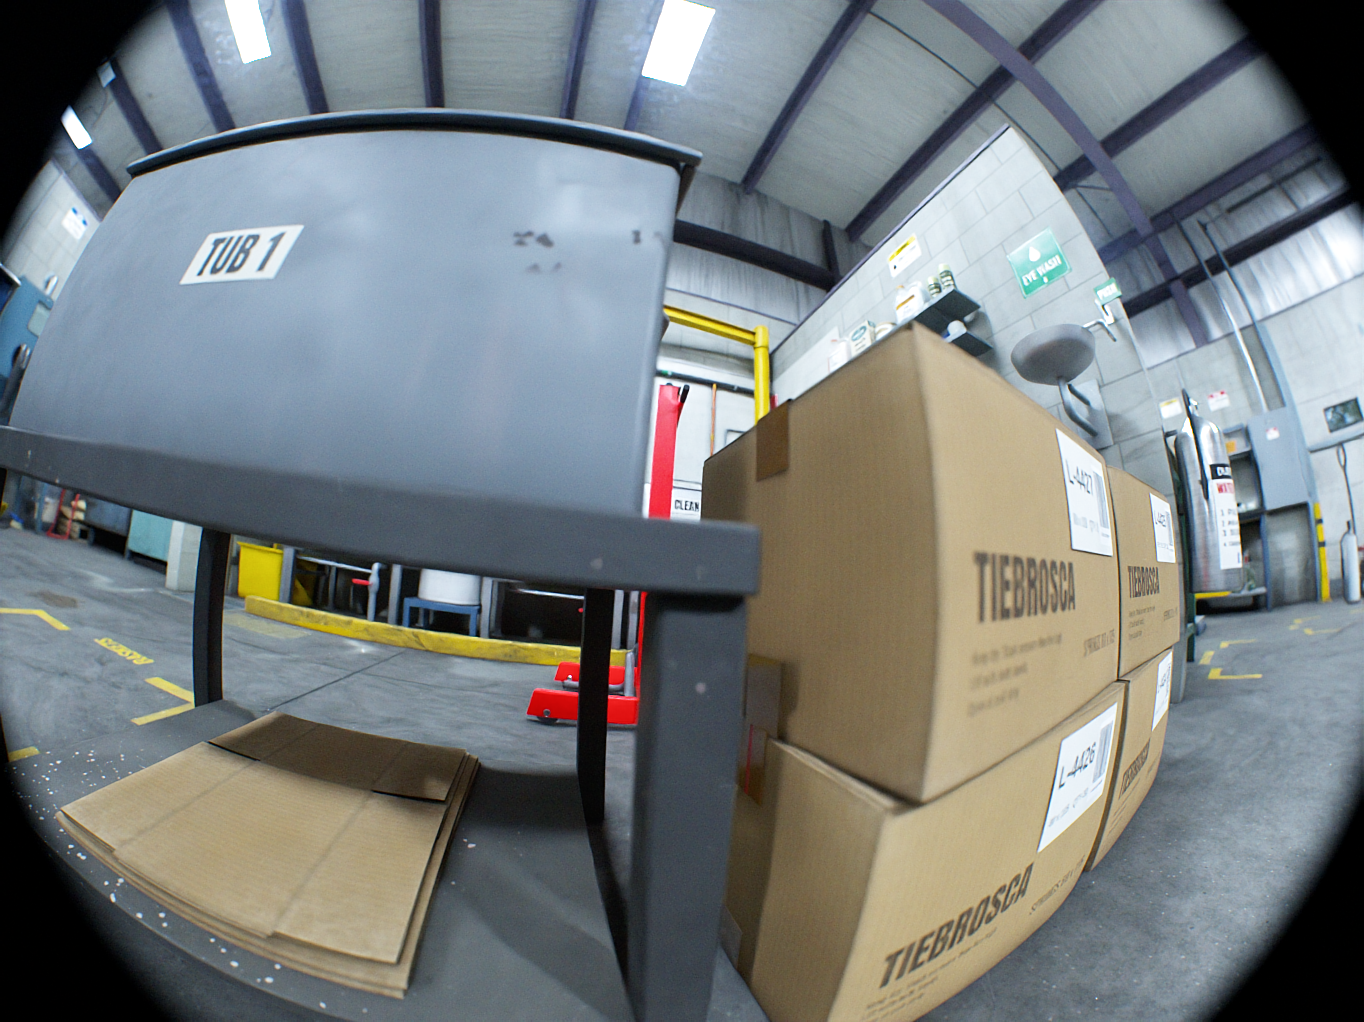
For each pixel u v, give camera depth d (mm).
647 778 157
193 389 124
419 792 320
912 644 175
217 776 180
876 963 132
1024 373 1008
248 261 142
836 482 248
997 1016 100
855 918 140
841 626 224
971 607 174
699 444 3110
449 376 182
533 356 198
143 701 271
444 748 455
